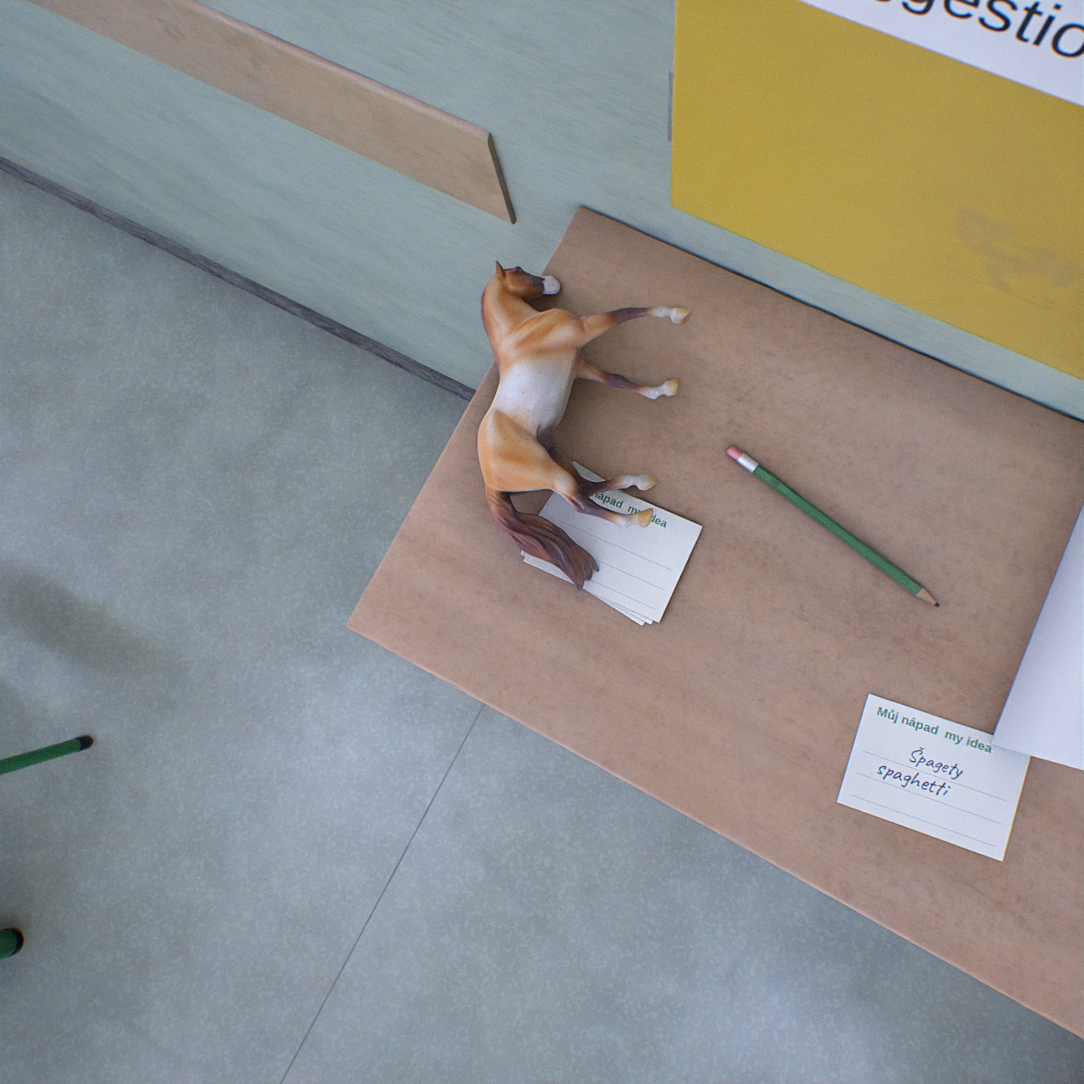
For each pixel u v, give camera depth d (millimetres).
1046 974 560
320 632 1469
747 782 596
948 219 307
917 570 607
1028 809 576
